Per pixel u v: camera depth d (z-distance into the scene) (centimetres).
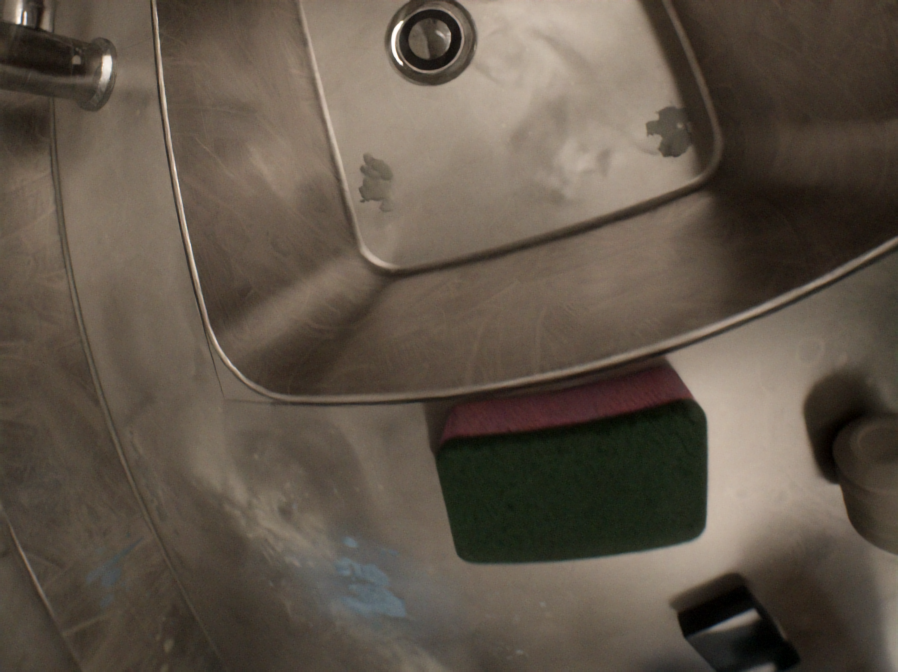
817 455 6.7
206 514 17.5
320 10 41.6
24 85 19.0
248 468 16.8
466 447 10.4
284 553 15.1
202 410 18.3
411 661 10.9
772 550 6.3
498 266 27.9
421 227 34.7
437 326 20.7
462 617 10.8
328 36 40.8
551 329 15.7
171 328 19.7
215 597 16.4
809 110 14.7
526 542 8.7
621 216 27.6
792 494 6.7
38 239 22.9
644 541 7.1
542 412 10.9
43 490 14.7
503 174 32.5
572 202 29.8
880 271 7.2
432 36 36.1
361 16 39.6
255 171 27.2
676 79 27.3
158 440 19.5
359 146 38.0
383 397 14.7
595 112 30.0
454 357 16.4
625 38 29.5
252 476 16.6
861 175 10.5
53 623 9.8
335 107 39.5
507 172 32.4
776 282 10.0
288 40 38.3
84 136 24.9
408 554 12.8
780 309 9.0
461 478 10.2
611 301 15.8
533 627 9.4
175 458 18.8
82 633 10.4
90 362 22.3
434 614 11.4
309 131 36.1
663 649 6.6
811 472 6.6
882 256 7.3
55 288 22.7
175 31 24.3
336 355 20.3
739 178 21.2
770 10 16.2
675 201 25.2
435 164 34.9
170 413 19.3
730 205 19.2
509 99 33.0
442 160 34.7
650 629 7.2
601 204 28.8
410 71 36.8
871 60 9.7
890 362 6.2
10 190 22.1
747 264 12.3
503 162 32.6
